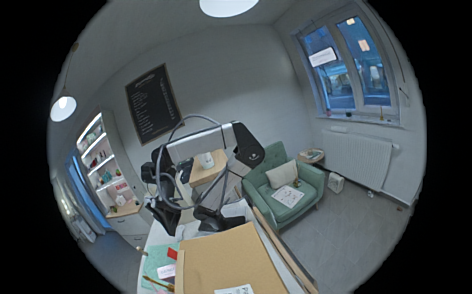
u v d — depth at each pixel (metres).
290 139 1.569
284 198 0.990
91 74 0.417
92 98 0.706
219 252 0.181
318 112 1.400
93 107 0.746
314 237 0.746
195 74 1.133
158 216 0.232
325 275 0.285
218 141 0.299
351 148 0.920
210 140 0.297
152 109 1.066
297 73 1.421
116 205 0.975
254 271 0.121
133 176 1.022
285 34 1.155
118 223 0.722
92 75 0.446
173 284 0.108
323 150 1.393
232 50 1.175
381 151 0.517
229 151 1.375
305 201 0.879
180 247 0.201
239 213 0.435
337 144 1.120
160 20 0.548
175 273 0.117
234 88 1.269
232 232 0.231
